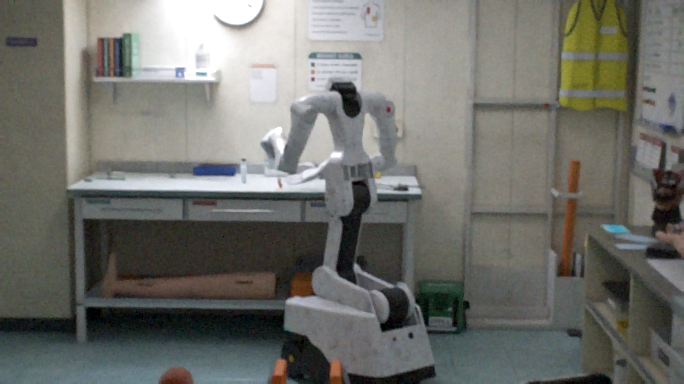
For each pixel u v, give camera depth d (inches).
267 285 240.54
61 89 240.83
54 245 245.40
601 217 262.61
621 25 251.84
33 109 241.49
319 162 261.89
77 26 249.71
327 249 220.15
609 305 203.76
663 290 157.24
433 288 253.82
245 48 258.63
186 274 265.92
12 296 247.06
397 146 261.12
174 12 257.78
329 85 216.10
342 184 213.26
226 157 262.06
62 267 246.03
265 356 234.06
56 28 239.12
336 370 191.90
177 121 261.11
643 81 246.47
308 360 213.67
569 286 255.29
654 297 174.37
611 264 209.39
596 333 211.19
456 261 264.53
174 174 259.45
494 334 252.91
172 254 265.33
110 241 265.13
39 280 246.49
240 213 236.87
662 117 230.62
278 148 218.64
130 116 261.12
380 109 220.46
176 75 252.70
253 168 261.60
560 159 260.95
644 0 249.20
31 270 246.22
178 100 260.46
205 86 253.29
